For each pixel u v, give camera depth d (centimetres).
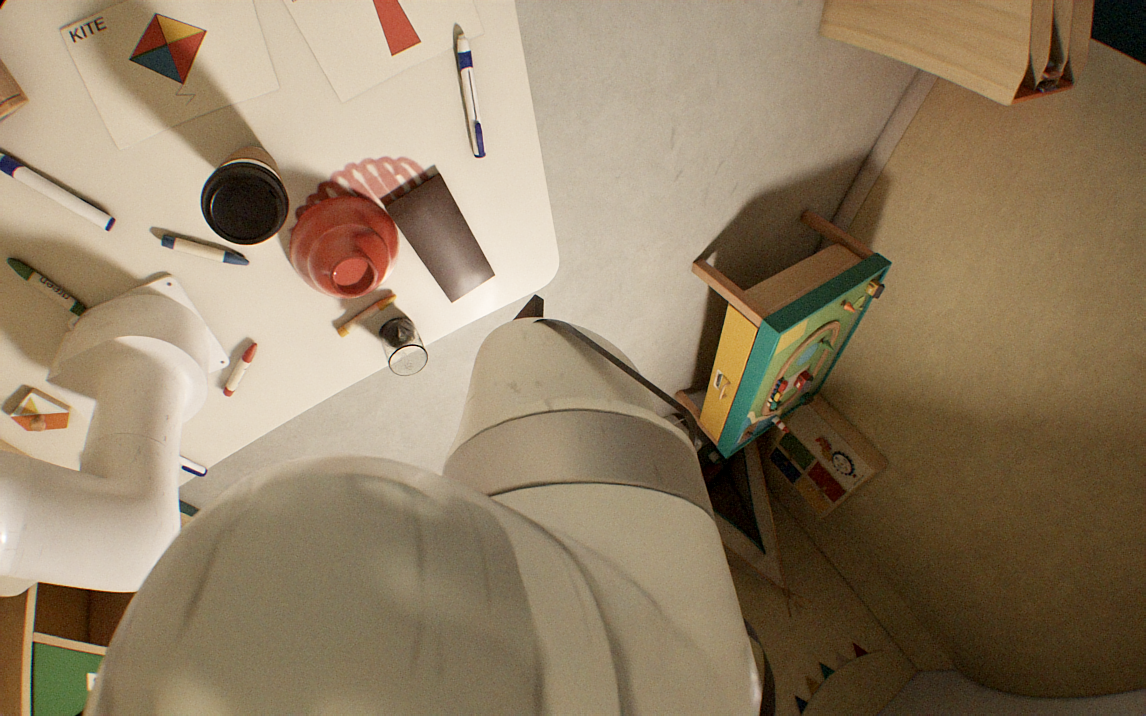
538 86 84.9
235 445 49.7
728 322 160.2
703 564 7.8
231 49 23.2
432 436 154.4
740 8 90.1
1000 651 176.5
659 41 89.0
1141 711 86.5
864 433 225.2
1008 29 61.1
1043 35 67.0
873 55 123.4
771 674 7.8
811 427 251.1
